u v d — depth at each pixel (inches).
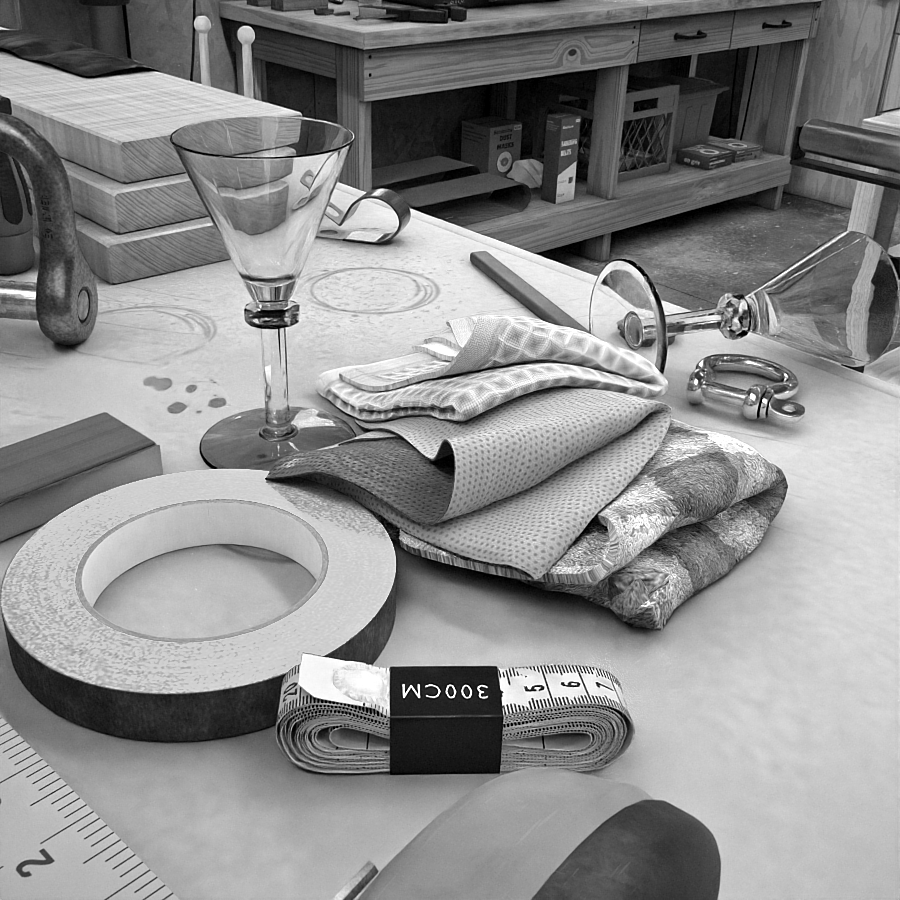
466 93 139.59
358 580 13.76
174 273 25.41
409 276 25.67
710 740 12.44
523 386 16.27
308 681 11.52
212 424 18.87
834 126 63.38
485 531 14.36
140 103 27.80
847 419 19.70
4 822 10.69
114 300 23.82
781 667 13.60
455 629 14.09
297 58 107.22
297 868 10.73
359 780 11.77
